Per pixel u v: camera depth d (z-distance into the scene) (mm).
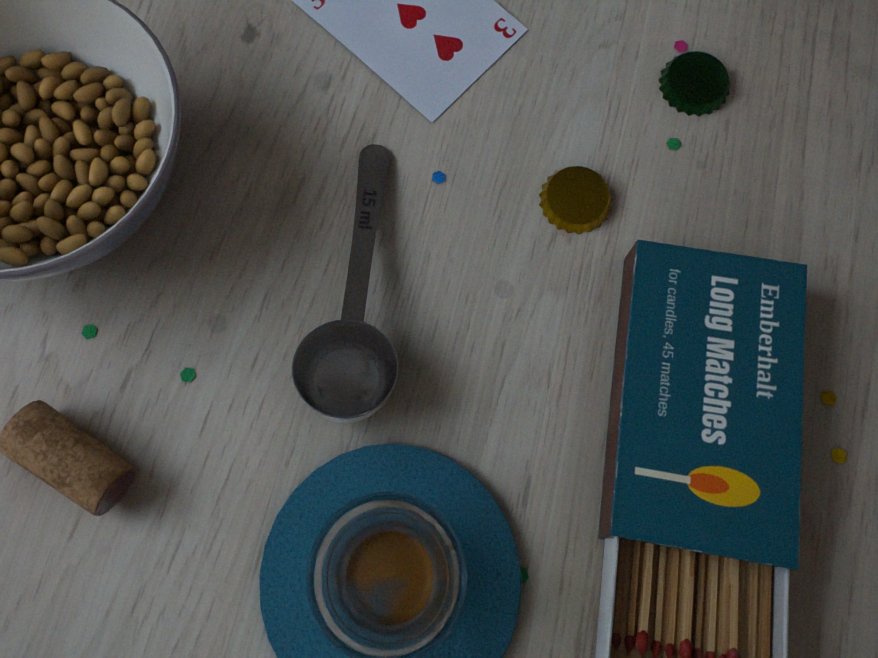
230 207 353
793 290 321
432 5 380
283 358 334
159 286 343
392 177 358
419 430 326
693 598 299
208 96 368
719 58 375
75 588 309
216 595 308
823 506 319
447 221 352
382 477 316
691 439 304
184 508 317
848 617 308
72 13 332
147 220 351
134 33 323
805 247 349
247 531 315
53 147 330
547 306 341
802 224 352
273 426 326
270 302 341
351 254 335
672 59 374
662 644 295
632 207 354
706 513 297
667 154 361
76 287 342
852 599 309
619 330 332
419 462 318
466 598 304
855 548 314
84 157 330
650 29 379
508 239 350
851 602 309
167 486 320
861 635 306
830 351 336
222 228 350
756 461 302
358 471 316
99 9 325
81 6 328
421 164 359
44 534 314
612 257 347
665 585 301
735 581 297
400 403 329
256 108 367
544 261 347
